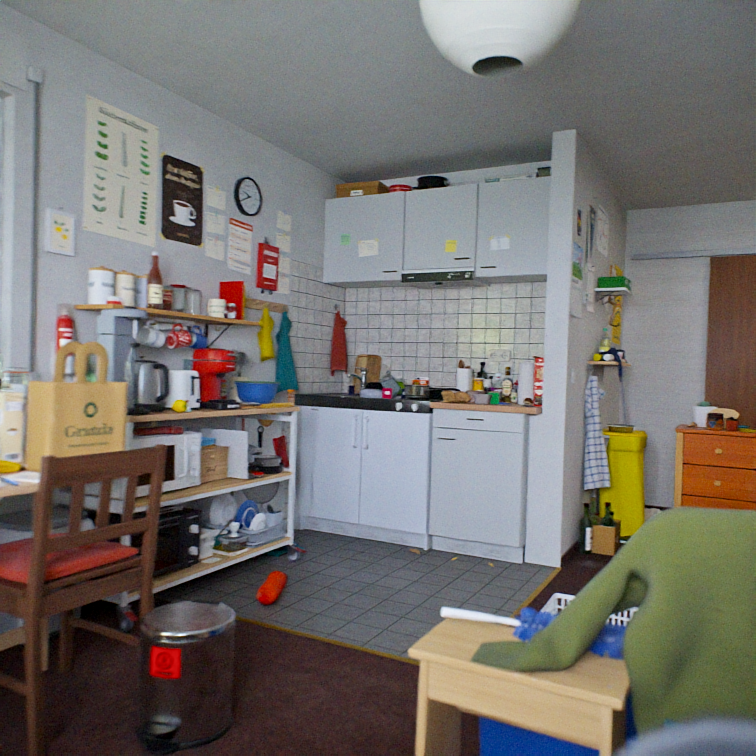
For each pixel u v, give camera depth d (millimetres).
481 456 3928
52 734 1975
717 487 3795
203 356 3287
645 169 4493
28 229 2800
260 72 3200
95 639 2645
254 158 4066
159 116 3400
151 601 2163
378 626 2859
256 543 3506
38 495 1816
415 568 3714
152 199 3373
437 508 4055
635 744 347
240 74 3230
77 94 2984
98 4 2656
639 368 5545
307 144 4195
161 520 2959
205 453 3281
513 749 1585
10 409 2185
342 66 3107
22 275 2783
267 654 2549
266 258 4136
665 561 1297
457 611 1530
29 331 2818
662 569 1295
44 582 1919
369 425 4258
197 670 1924
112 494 2809
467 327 4611
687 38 2771
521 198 4115
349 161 4507
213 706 1958
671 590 1281
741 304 5177
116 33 2880
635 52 2897
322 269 4772
